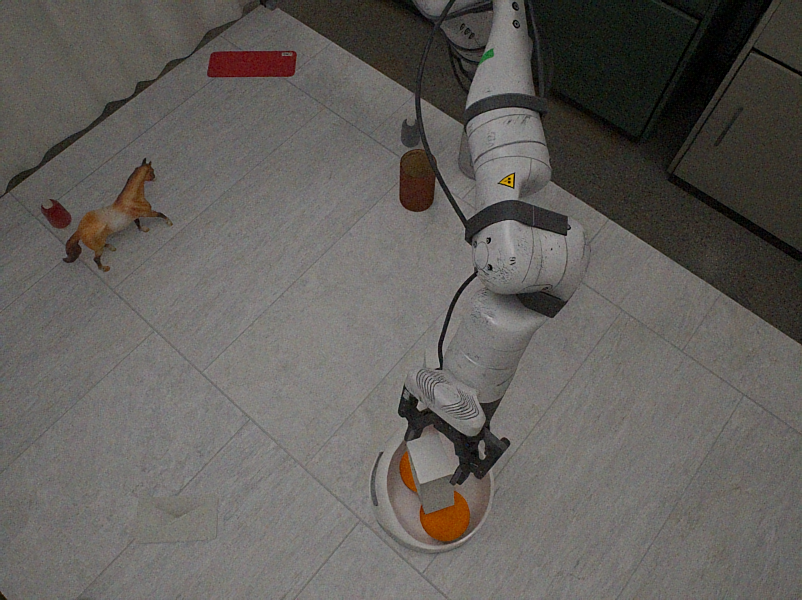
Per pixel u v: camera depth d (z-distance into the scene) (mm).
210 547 965
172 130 1329
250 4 2633
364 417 1057
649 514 988
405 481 948
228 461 1024
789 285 2049
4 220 1229
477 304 593
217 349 1110
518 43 572
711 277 2061
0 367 1094
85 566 951
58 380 1084
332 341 1117
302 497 999
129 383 1082
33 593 934
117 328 1127
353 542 970
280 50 1433
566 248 534
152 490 1003
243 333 1124
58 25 1161
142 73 1373
